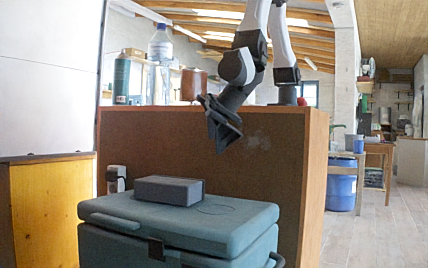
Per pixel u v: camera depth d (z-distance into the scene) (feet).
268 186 3.018
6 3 3.428
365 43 17.754
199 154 3.342
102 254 2.278
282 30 3.021
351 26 11.813
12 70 3.601
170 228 2.007
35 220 4.006
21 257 3.768
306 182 2.859
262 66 2.426
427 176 15.229
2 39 3.444
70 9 4.364
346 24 11.640
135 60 19.560
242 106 3.133
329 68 22.963
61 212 4.421
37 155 3.965
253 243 2.190
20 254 3.757
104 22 4.945
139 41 20.156
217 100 2.471
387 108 23.229
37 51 3.931
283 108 2.955
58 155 4.283
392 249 7.101
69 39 4.408
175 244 1.991
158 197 2.489
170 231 1.999
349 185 10.752
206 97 2.531
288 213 2.930
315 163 3.214
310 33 14.517
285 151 2.947
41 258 4.063
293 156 2.914
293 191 2.912
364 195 13.618
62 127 4.402
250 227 2.055
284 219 2.946
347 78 12.065
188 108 3.399
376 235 8.213
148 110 3.632
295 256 2.894
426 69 18.504
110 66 17.997
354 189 10.911
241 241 1.889
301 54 21.558
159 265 2.041
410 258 6.457
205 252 1.899
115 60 3.961
